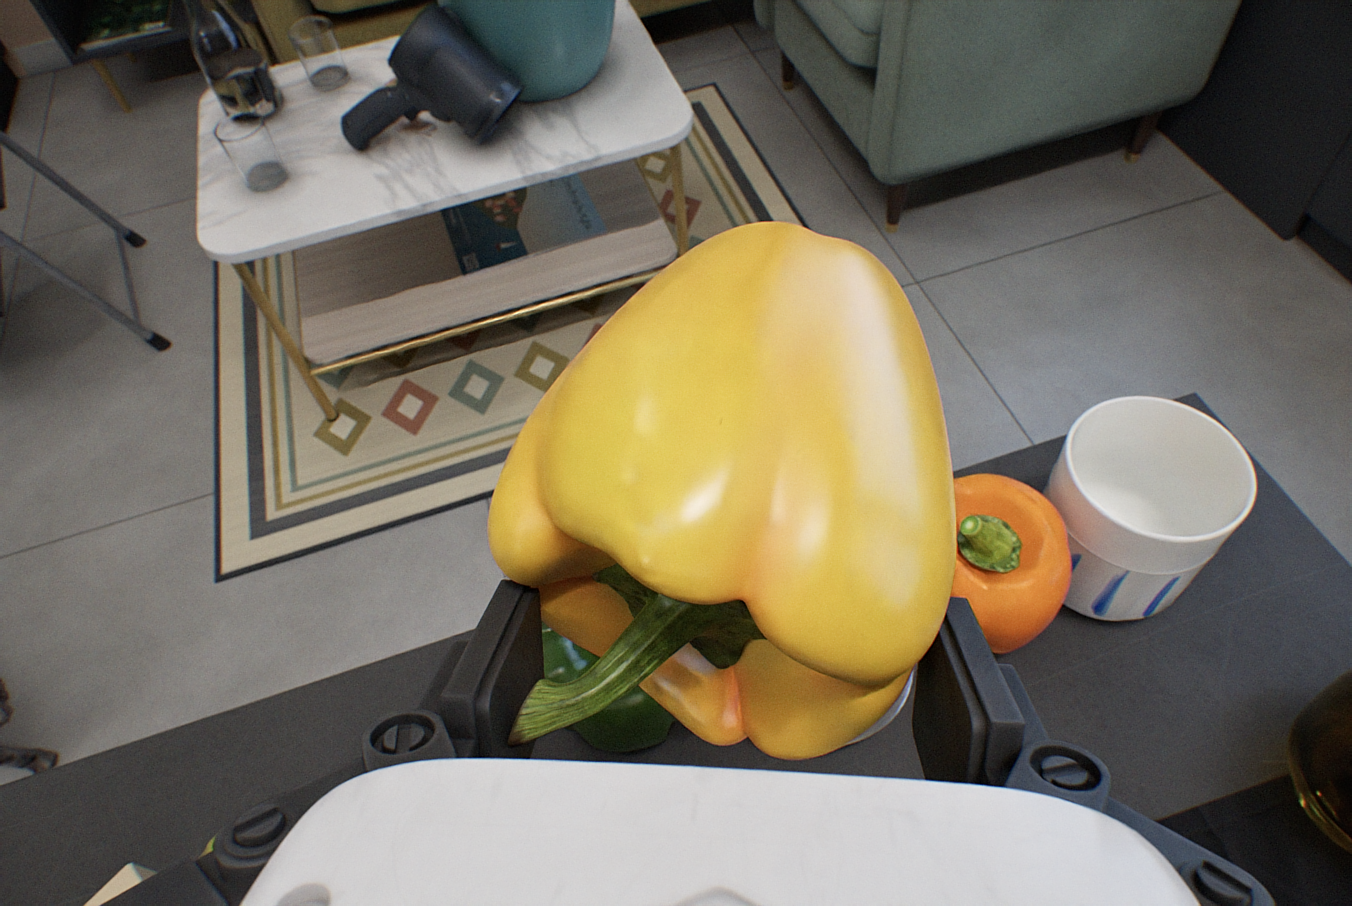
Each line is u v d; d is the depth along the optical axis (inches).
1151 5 59.49
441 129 56.01
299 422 64.59
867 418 5.70
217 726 18.22
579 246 64.74
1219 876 4.44
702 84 85.99
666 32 92.14
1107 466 18.36
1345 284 64.18
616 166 69.95
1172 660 17.35
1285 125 64.15
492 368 66.10
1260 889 4.42
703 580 5.15
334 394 65.91
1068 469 15.97
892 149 62.84
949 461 6.34
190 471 63.01
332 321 62.29
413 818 3.81
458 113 51.76
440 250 65.79
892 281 7.19
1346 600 17.77
